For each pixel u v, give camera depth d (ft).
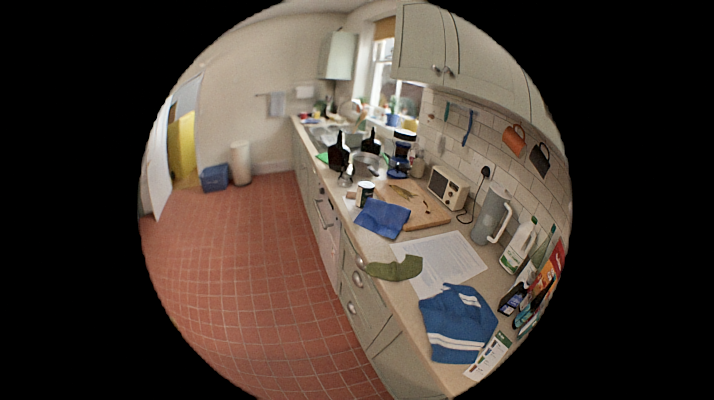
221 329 3.053
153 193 4.683
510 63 0.717
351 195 2.973
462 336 1.200
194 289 3.677
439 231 2.526
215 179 7.540
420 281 1.841
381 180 3.374
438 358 1.071
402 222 2.464
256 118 7.958
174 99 7.540
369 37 5.351
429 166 3.891
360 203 2.718
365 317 2.777
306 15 5.046
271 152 9.274
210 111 6.502
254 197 7.882
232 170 8.785
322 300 4.593
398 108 5.062
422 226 2.520
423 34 1.774
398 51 2.442
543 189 1.530
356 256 2.542
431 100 3.411
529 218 1.856
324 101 8.059
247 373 2.171
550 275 1.022
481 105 2.331
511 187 2.170
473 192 2.949
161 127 4.216
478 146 2.663
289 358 3.044
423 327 1.401
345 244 3.126
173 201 6.703
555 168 1.169
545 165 1.085
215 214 6.610
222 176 7.639
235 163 7.760
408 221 2.525
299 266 5.404
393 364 2.011
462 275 1.901
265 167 9.510
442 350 1.137
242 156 7.743
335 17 5.691
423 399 1.100
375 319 2.445
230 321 3.394
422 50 1.988
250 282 4.612
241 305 3.926
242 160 7.837
